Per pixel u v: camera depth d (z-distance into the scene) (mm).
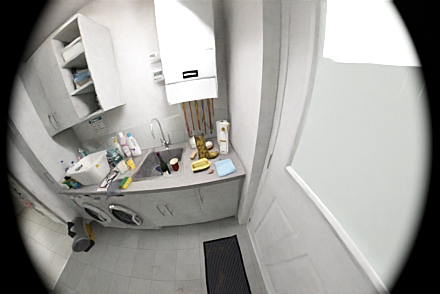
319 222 228
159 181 663
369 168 104
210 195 798
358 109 120
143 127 951
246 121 606
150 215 834
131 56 614
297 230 328
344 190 163
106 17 368
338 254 139
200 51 536
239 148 825
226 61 806
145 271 648
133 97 790
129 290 459
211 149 971
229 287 599
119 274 541
